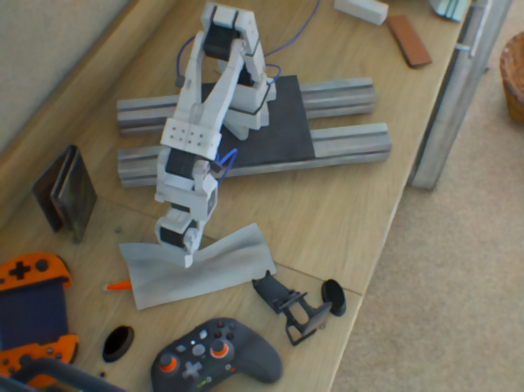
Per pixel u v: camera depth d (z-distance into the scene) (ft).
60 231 2.764
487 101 7.259
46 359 1.995
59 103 2.869
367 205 2.870
